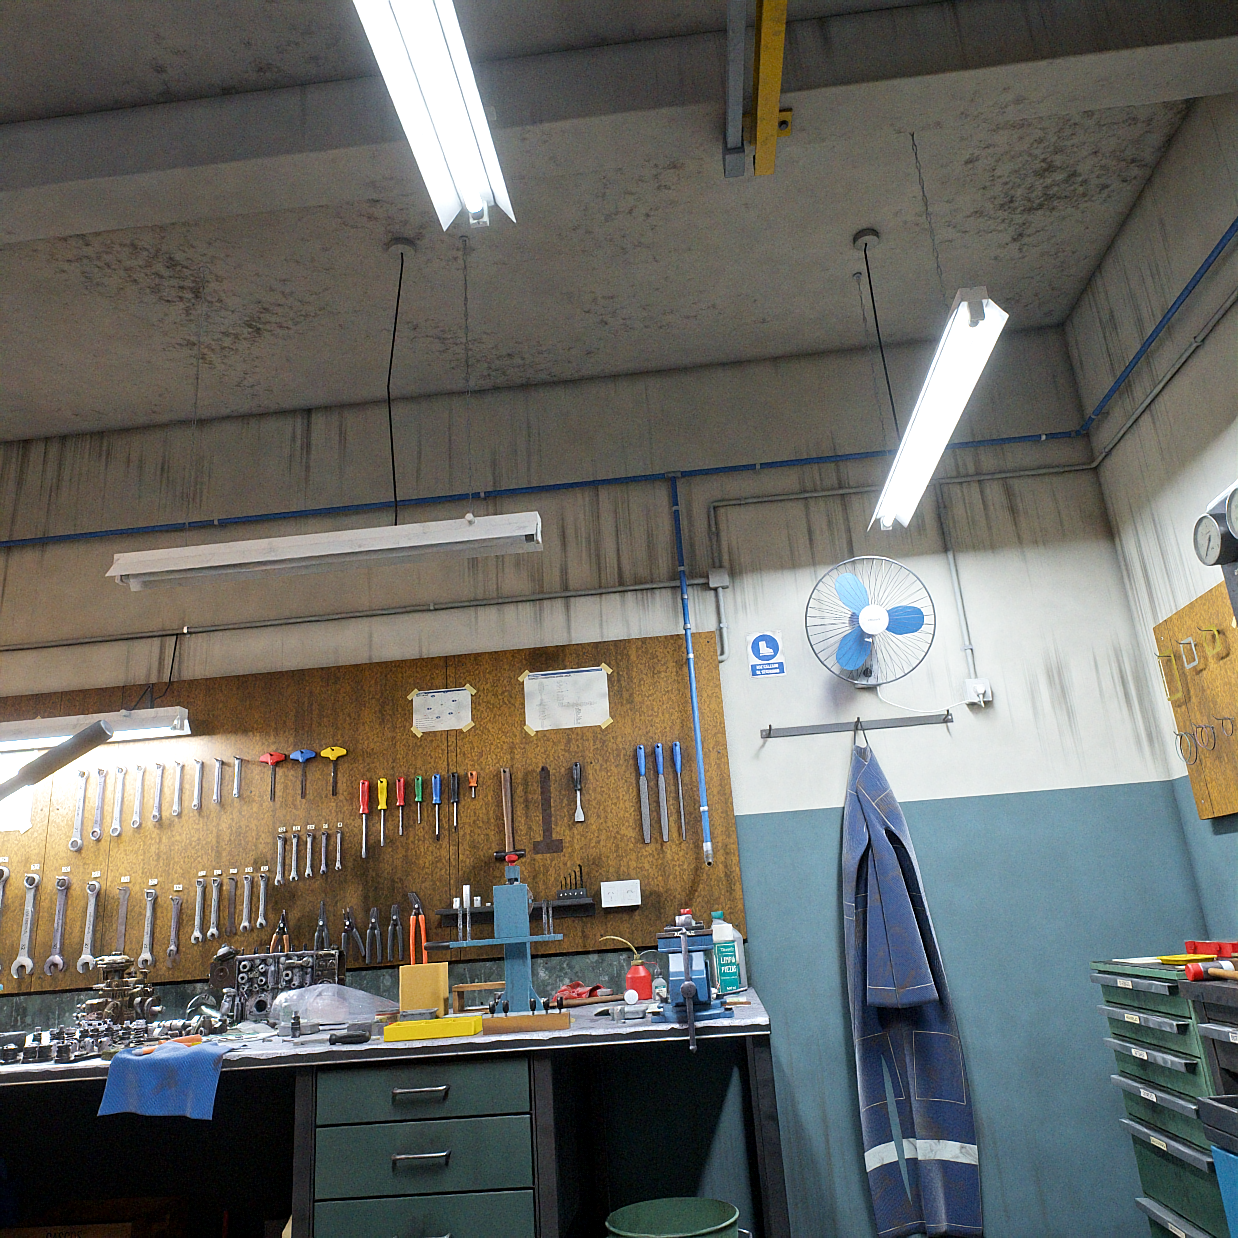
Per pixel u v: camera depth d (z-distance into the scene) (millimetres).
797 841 3312
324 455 3912
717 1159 3049
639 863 3302
